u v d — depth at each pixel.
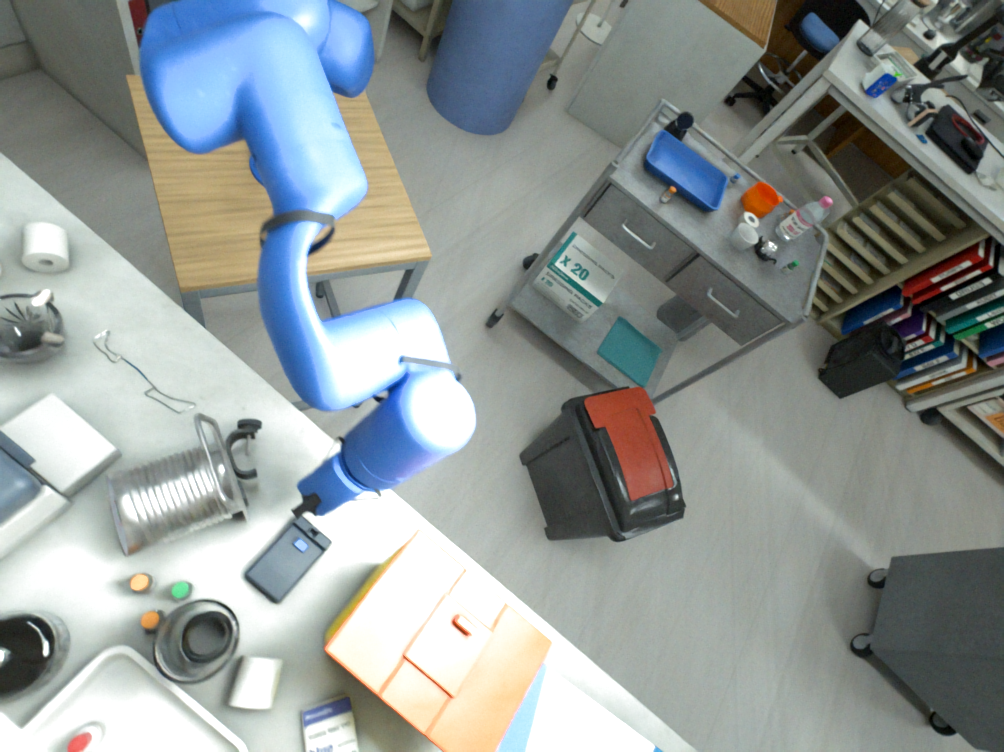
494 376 2.021
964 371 2.636
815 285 1.441
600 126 2.869
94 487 0.665
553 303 1.992
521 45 2.144
